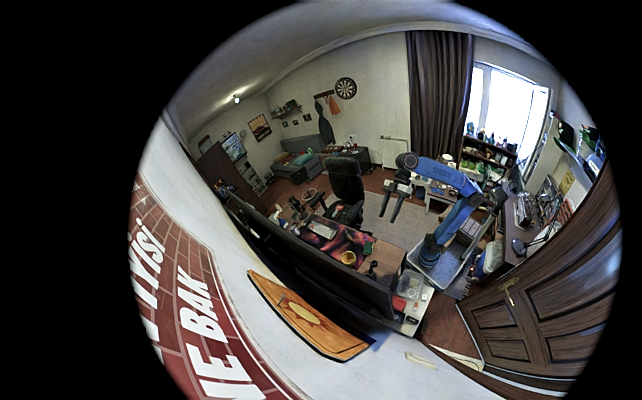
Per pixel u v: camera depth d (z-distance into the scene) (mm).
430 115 1644
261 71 848
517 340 563
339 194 1803
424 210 2225
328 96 1978
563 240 258
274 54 564
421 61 944
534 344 391
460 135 1660
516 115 1571
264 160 3305
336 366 105
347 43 930
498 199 618
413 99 1522
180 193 101
